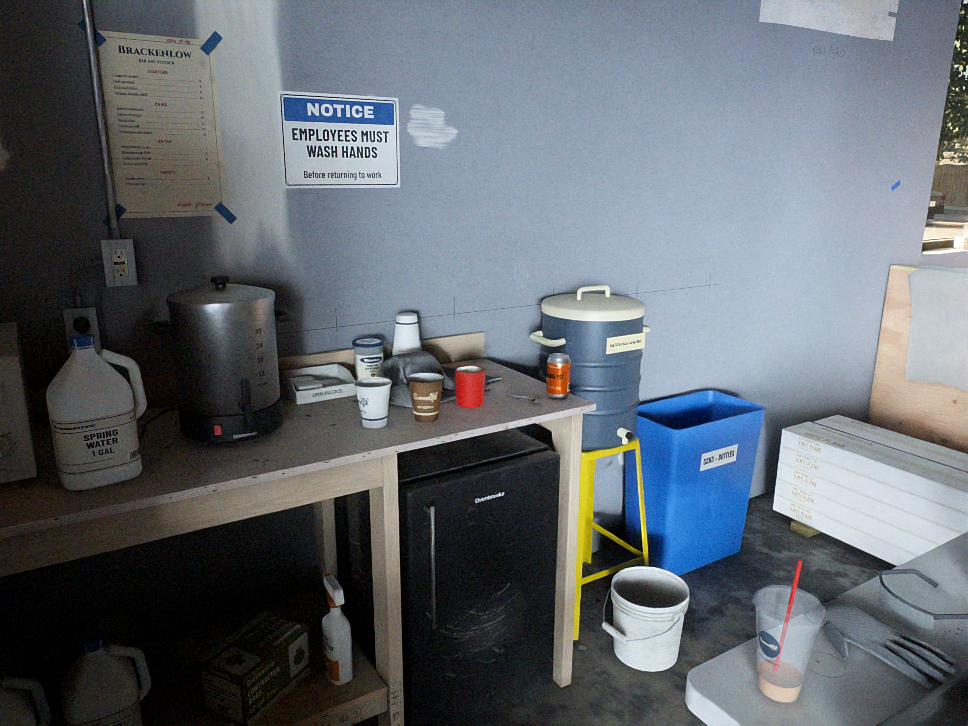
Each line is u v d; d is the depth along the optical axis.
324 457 1.614
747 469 2.897
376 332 2.260
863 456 2.914
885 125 3.432
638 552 2.599
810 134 3.156
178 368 1.656
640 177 2.694
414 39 2.116
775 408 3.465
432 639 1.897
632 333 2.290
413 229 2.249
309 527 2.286
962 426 3.505
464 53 2.210
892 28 3.296
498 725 2.073
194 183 1.886
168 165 1.845
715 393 3.066
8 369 1.398
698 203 2.885
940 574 1.483
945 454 2.941
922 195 3.735
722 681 1.169
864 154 3.394
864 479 2.919
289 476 1.592
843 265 3.501
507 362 2.556
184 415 1.675
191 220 1.904
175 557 2.079
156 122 1.809
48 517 1.331
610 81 2.524
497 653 2.034
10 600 1.875
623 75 2.548
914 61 3.442
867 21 3.191
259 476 1.523
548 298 2.428
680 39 2.649
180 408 1.745
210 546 2.128
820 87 3.122
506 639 2.040
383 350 2.256
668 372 3.010
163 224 1.870
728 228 3.010
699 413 3.069
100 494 1.425
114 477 1.464
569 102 2.452
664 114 2.688
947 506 2.657
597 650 2.398
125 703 1.591
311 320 2.139
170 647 2.022
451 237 2.326
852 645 1.260
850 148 3.328
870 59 3.262
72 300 1.799
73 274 1.770
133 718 1.613
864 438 3.113
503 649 2.043
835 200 3.354
